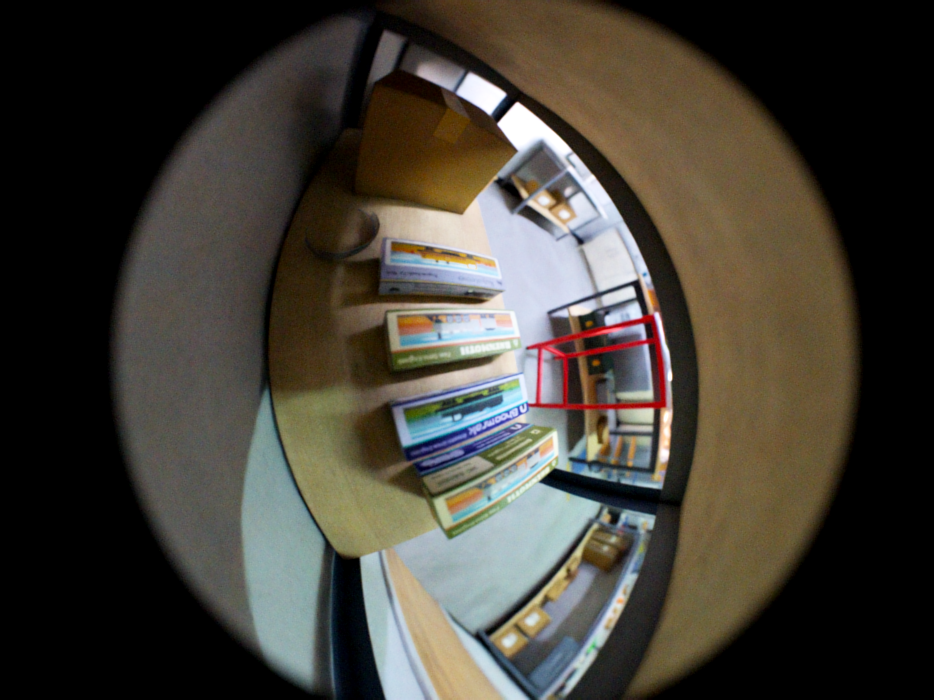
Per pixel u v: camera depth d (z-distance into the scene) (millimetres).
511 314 364
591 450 1321
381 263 218
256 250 96
